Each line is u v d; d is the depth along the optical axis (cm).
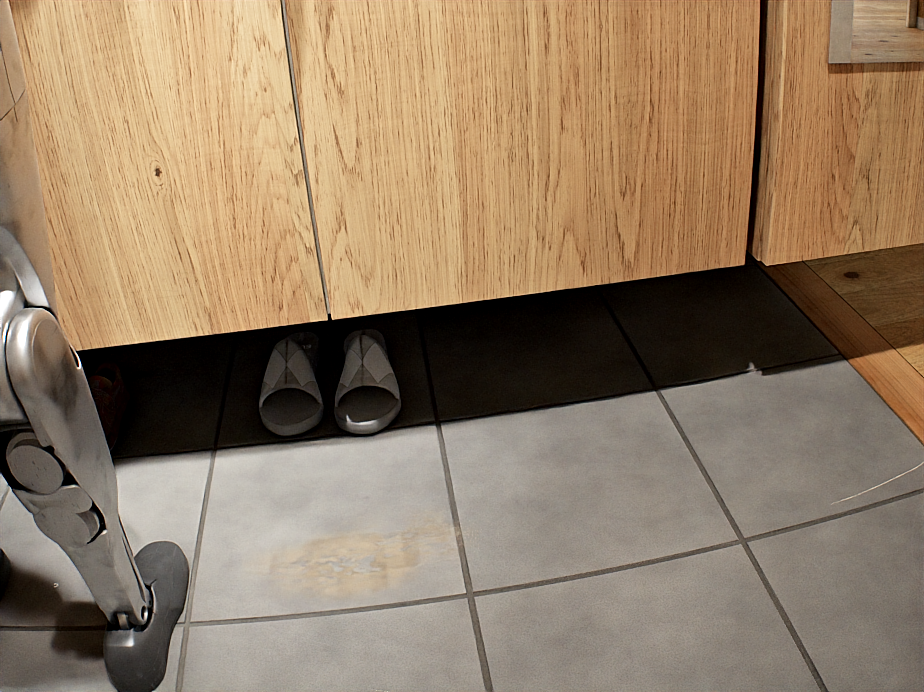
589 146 85.1
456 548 84.3
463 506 90.2
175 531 87.6
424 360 118.2
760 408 101.7
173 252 83.0
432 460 97.8
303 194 82.6
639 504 88.3
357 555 83.9
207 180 80.2
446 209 85.8
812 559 77.6
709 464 93.1
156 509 91.0
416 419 105.4
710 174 88.7
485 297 91.3
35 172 56.7
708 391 106.2
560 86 81.7
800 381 106.1
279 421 102.6
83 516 60.1
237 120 78.0
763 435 96.8
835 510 83.5
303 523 88.7
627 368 112.6
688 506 87.2
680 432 99.3
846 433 95.2
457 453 98.7
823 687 63.3
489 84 80.5
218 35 73.9
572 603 76.2
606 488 91.1
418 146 82.3
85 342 86.0
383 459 98.4
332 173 82.1
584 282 92.4
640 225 90.2
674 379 109.3
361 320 129.4
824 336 115.9
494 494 91.7
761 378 107.6
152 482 95.5
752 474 90.7
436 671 69.7
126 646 66.0
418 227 86.2
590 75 81.6
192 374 117.6
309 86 77.7
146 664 66.6
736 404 103.0
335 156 81.3
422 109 80.6
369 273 87.7
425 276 89.0
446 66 79.0
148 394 113.2
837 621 69.7
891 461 89.3
